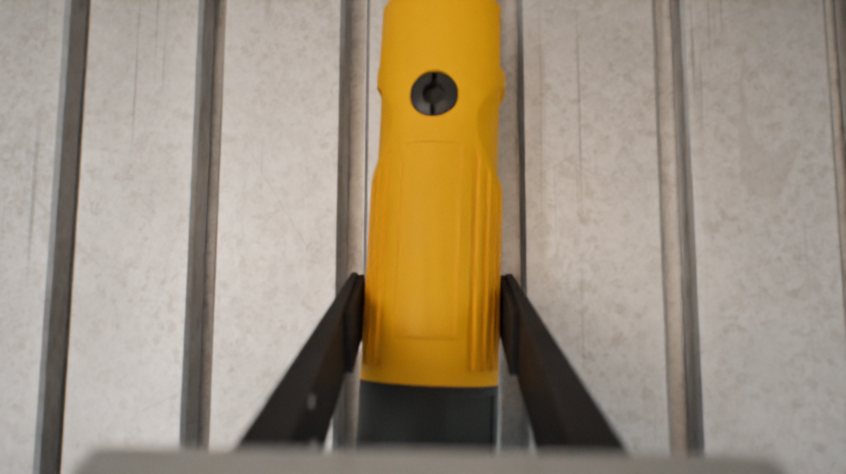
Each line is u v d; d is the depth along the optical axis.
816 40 0.204
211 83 0.239
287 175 0.220
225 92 0.227
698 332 0.199
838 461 0.189
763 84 0.204
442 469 0.064
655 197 0.204
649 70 0.209
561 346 0.203
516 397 0.214
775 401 0.193
